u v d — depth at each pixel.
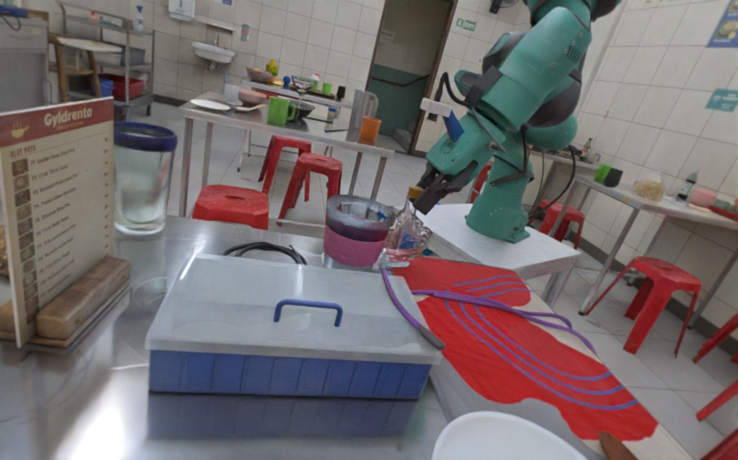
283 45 5.023
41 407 0.312
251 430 0.337
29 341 0.364
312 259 0.642
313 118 2.012
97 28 3.981
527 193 4.368
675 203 2.227
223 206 1.478
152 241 0.577
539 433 0.341
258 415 0.352
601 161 3.506
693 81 2.813
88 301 0.391
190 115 1.523
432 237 1.074
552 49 0.551
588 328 2.218
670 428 1.600
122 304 0.441
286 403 0.371
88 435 0.301
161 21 4.719
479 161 0.590
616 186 2.415
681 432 1.593
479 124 0.589
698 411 1.722
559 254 1.139
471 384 0.455
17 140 0.296
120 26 3.784
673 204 2.232
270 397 0.373
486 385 0.459
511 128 0.611
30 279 0.342
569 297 2.543
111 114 0.414
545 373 0.507
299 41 5.033
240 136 4.448
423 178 0.660
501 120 0.589
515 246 1.111
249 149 3.669
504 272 0.778
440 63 5.408
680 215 2.105
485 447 0.342
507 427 0.348
